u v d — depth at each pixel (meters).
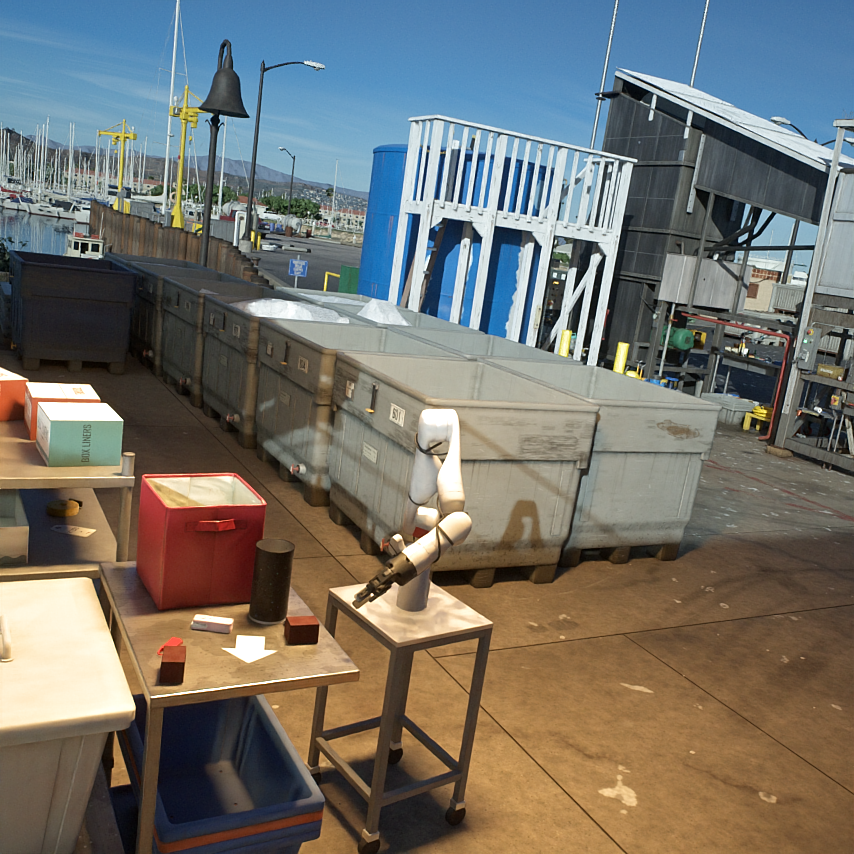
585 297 11.576
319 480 5.875
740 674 4.335
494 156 10.554
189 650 2.068
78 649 2.068
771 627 4.990
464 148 9.798
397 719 3.140
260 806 2.466
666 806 3.178
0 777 1.808
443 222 10.346
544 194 10.448
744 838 3.060
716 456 9.569
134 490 5.739
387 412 4.849
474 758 3.302
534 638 4.403
